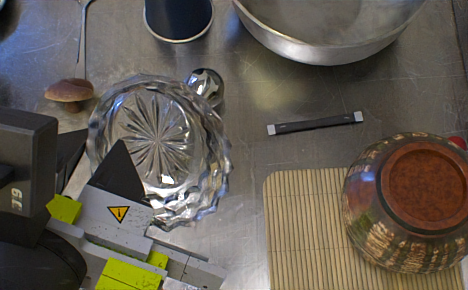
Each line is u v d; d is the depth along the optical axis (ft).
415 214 1.809
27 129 0.852
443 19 2.544
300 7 2.555
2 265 0.985
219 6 2.576
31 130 0.852
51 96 2.263
